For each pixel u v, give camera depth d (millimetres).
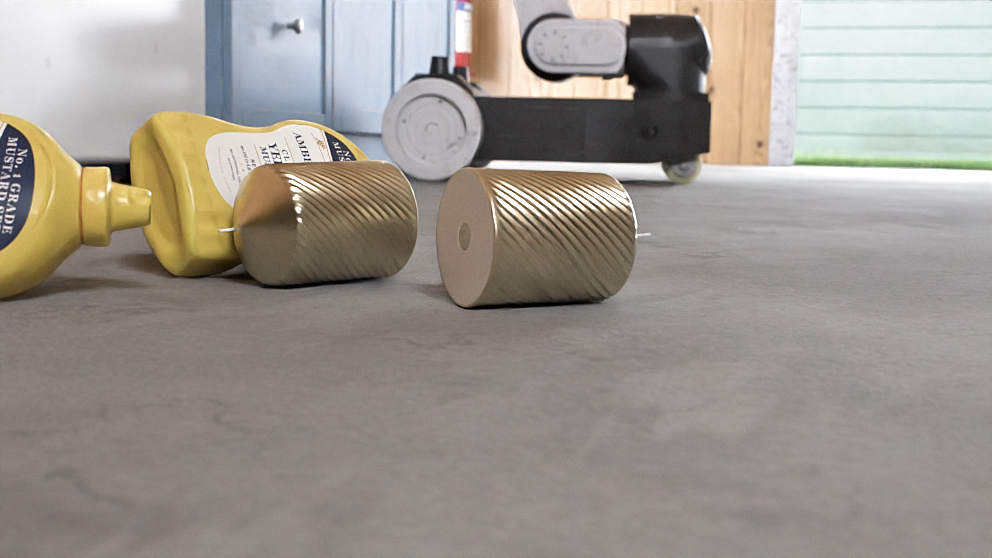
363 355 469
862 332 554
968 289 732
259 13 2296
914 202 1887
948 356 494
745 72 4933
